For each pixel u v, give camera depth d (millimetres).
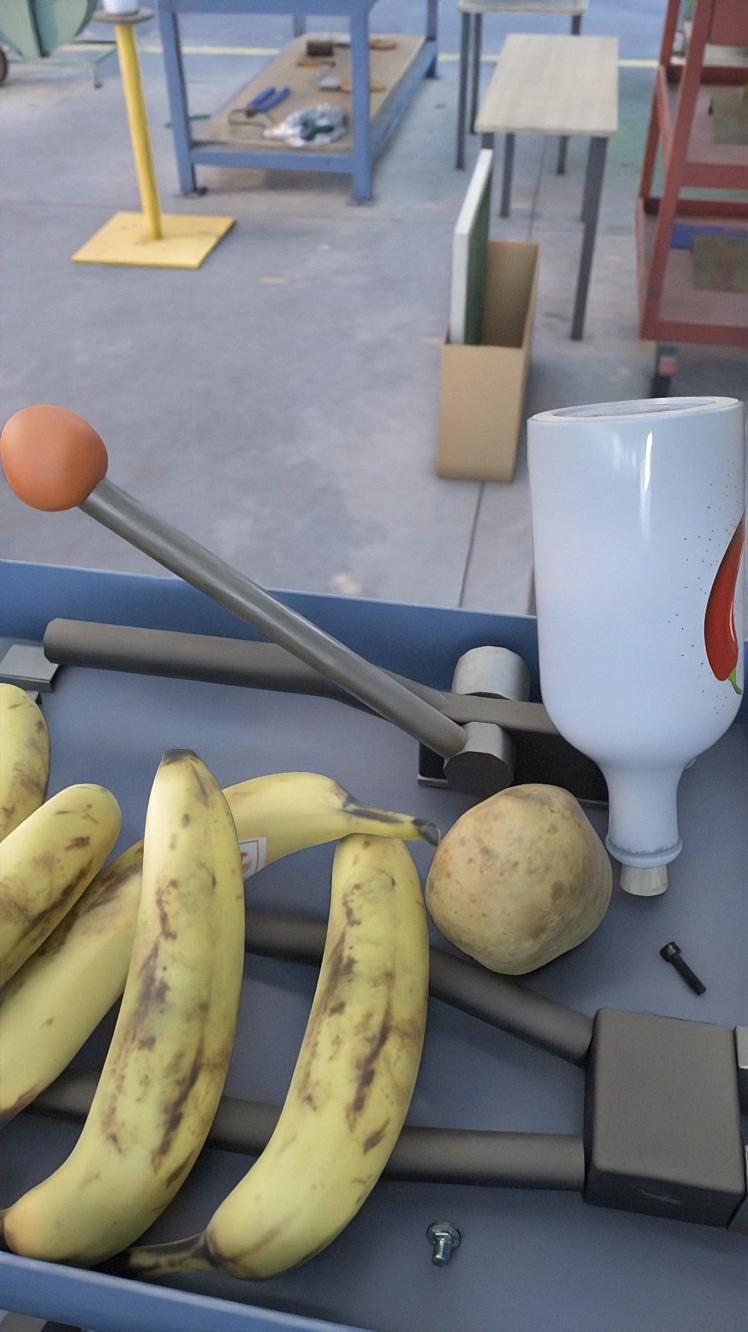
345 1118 320
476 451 2112
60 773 511
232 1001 347
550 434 375
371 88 3831
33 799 413
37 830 366
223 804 378
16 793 407
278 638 426
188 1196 363
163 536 405
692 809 488
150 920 351
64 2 4443
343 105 3709
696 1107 348
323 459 2231
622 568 371
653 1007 414
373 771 509
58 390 2481
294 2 3053
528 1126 379
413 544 1996
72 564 1963
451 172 3649
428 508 2087
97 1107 333
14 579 554
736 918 444
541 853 362
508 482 2147
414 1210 358
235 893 361
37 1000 355
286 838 409
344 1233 353
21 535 2036
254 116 3619
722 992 418
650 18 5550
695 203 2806
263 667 466
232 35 5356
